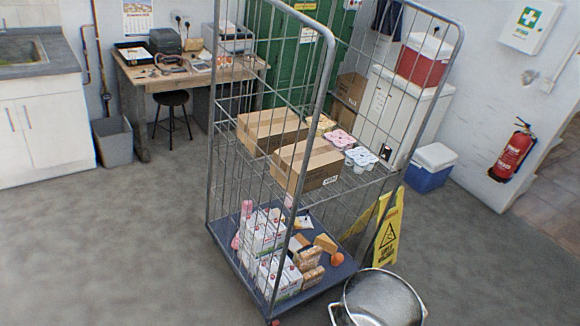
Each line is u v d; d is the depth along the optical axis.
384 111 3.426
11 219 2.483
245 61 3.246
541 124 2.912
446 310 2.477
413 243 2.913
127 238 2.518
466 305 2.533
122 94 3.228
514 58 2.955
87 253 2.377
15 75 2.221
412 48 3.144
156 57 2.884
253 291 2.167
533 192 3.737
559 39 2.679
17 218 2.497
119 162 3.035
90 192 2.786
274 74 3.350
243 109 3.980
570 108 2.727
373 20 3.908
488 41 3.085
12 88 2.287
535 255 3.026
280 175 1.703
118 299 2.172
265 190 3.118
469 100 3.342
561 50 2.686
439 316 2.432
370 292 2.219
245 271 2.265
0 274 2.170
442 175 3.423
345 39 3.570
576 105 2.719
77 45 2.869
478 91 3.256
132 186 2.906
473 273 2.769
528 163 3.061
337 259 2.350
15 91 2.306
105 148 2.882
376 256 2.508
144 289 2.248
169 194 2.903
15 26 2.571
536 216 3.436
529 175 3.143
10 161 2.531
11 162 2.539
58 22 2.704
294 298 2.174
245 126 1.867
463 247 2.966
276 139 1.859
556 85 2.765
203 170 3.190
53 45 2.576
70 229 2.499
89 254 2.374
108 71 3.115
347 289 2.105
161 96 3.152
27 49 2.597
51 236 2.431
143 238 2.539
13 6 2.501
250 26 3.477
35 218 2.521
